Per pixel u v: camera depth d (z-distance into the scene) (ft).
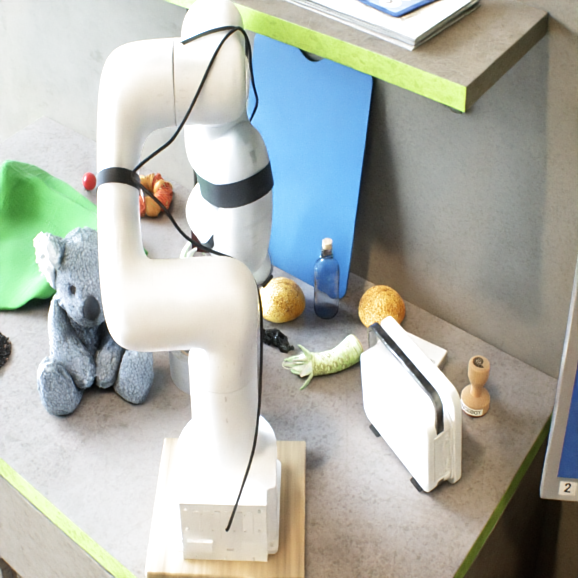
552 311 4.334
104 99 3.350
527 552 4.699
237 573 3.602
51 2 5.888
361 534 3.791
